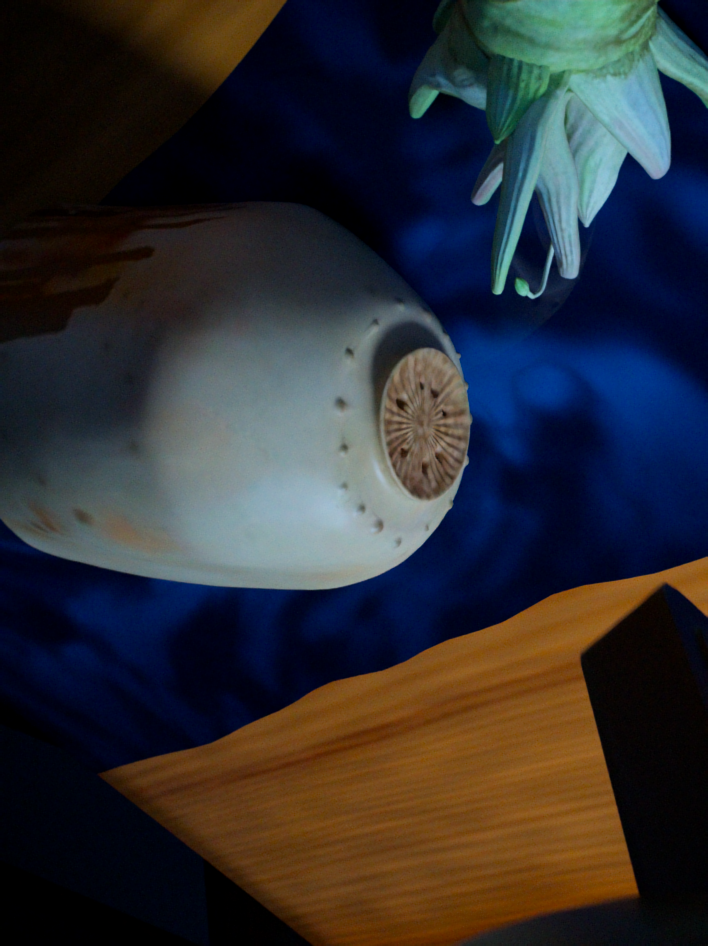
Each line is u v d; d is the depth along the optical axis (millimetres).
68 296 284
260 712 458
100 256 286
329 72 280
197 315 263
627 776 53
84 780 2504
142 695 476
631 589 354
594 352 305
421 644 401
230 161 304
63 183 326
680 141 263
